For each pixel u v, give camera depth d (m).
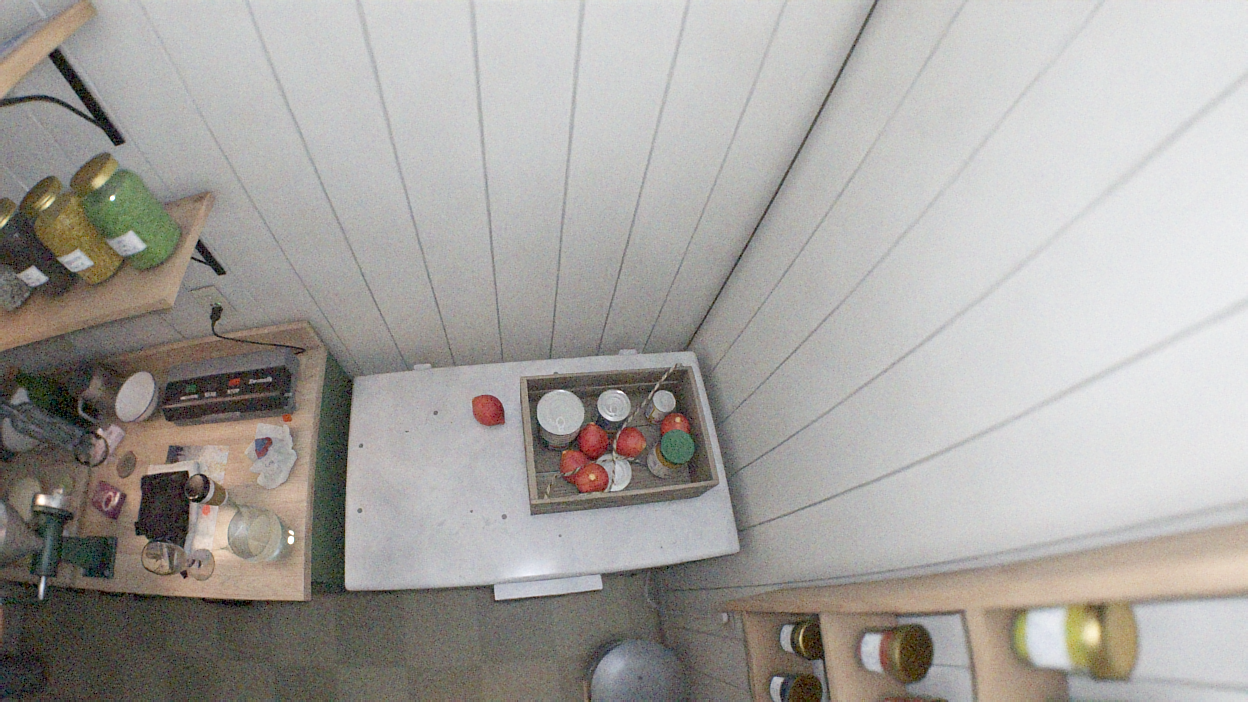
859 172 0.504
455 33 0.439
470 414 1.052
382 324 1.024
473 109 0.549
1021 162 0.266
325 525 0.982
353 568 0.909
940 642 0.415
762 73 0.498
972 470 0.385
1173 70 0.120
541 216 0.766
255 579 0.827
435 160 0.625
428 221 0.745
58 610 1.496
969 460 0.390
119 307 0.487
